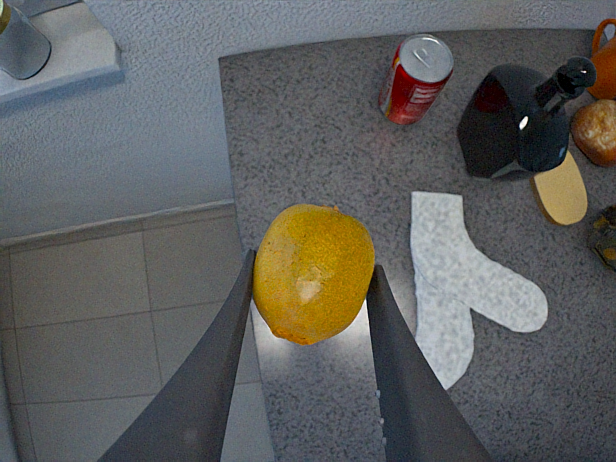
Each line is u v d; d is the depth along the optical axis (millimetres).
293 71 516
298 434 449
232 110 506
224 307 124
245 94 510
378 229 486
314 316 136
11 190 852
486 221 489
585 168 503
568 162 490
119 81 530
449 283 465
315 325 137
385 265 480
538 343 467
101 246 1375
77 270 1361
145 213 1345
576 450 446
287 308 135
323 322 138
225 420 104
